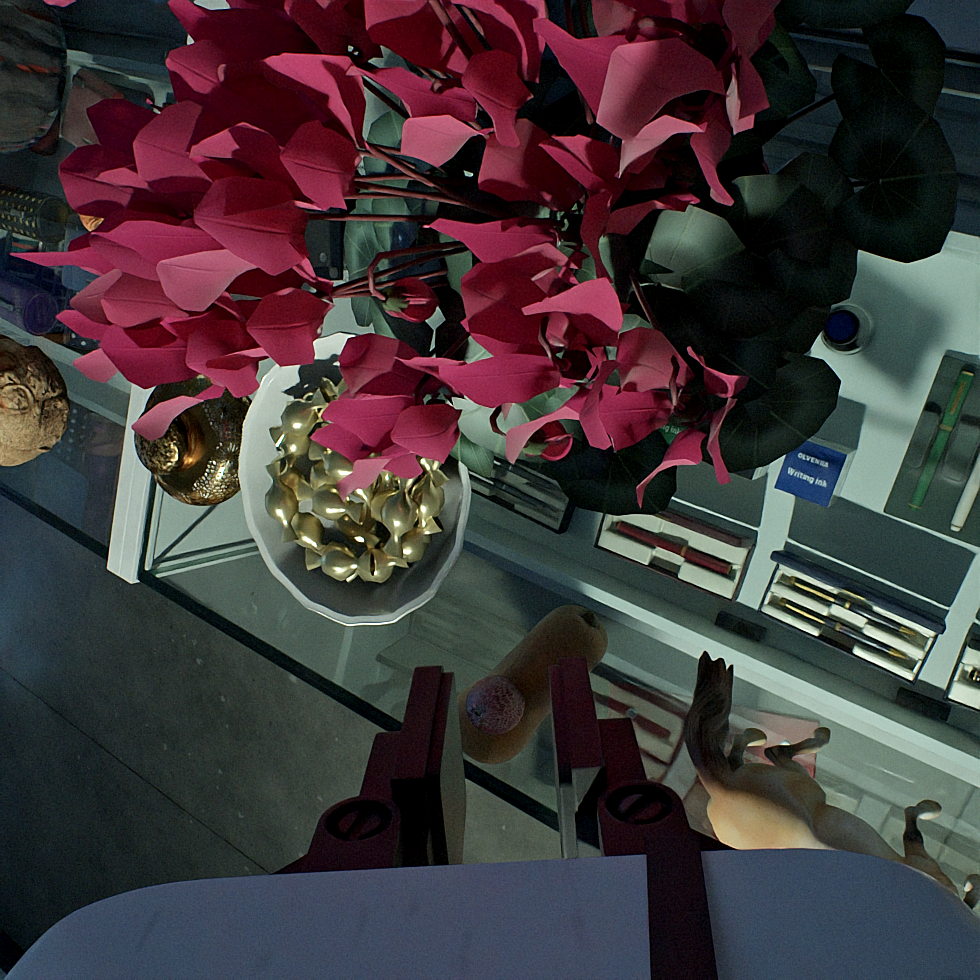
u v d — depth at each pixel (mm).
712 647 940
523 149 256
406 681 1902
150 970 81
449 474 624
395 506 563
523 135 253
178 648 2257
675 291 347
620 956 79
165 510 835
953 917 81
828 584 843
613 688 1647
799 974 75
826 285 348
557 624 566
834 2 341
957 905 83
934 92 362
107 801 2507
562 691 154
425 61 243
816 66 501
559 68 338
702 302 344
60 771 2608
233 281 289
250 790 2194
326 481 621
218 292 257
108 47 1446
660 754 1617
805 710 1488
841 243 358
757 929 81
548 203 279
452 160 373
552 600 1701
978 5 439
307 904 88
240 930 85
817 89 1351
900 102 346
